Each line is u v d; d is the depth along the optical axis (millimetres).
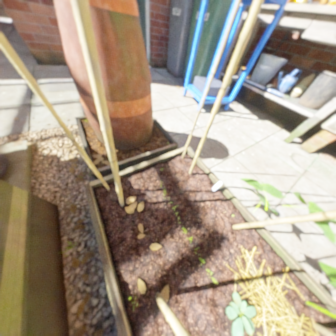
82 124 808
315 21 849
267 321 330
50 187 590
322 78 980
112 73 417
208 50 1455
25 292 280
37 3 1228
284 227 646
